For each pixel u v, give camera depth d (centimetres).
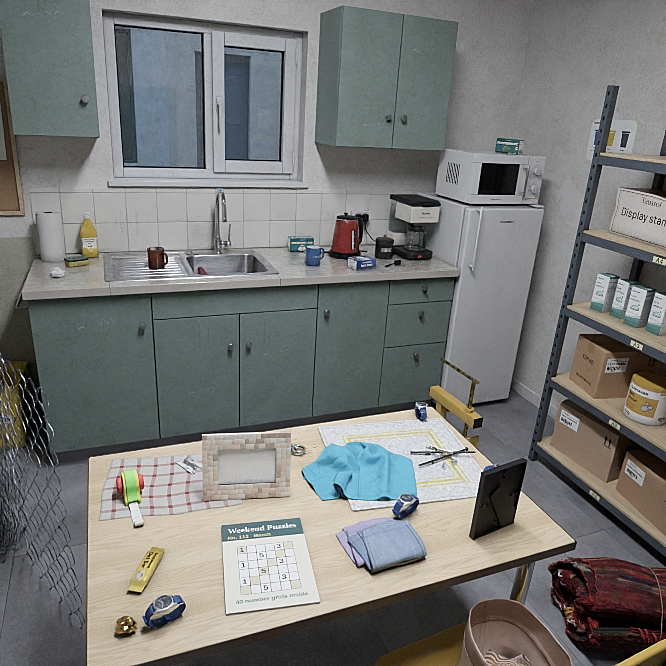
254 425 306.0
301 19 288.0
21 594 199.6
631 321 245.3
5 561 213.0
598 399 262.0
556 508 264.5
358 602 115.9
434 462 164.1
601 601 184.5
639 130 273.6
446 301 315.2
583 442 275.0
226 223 311.6
